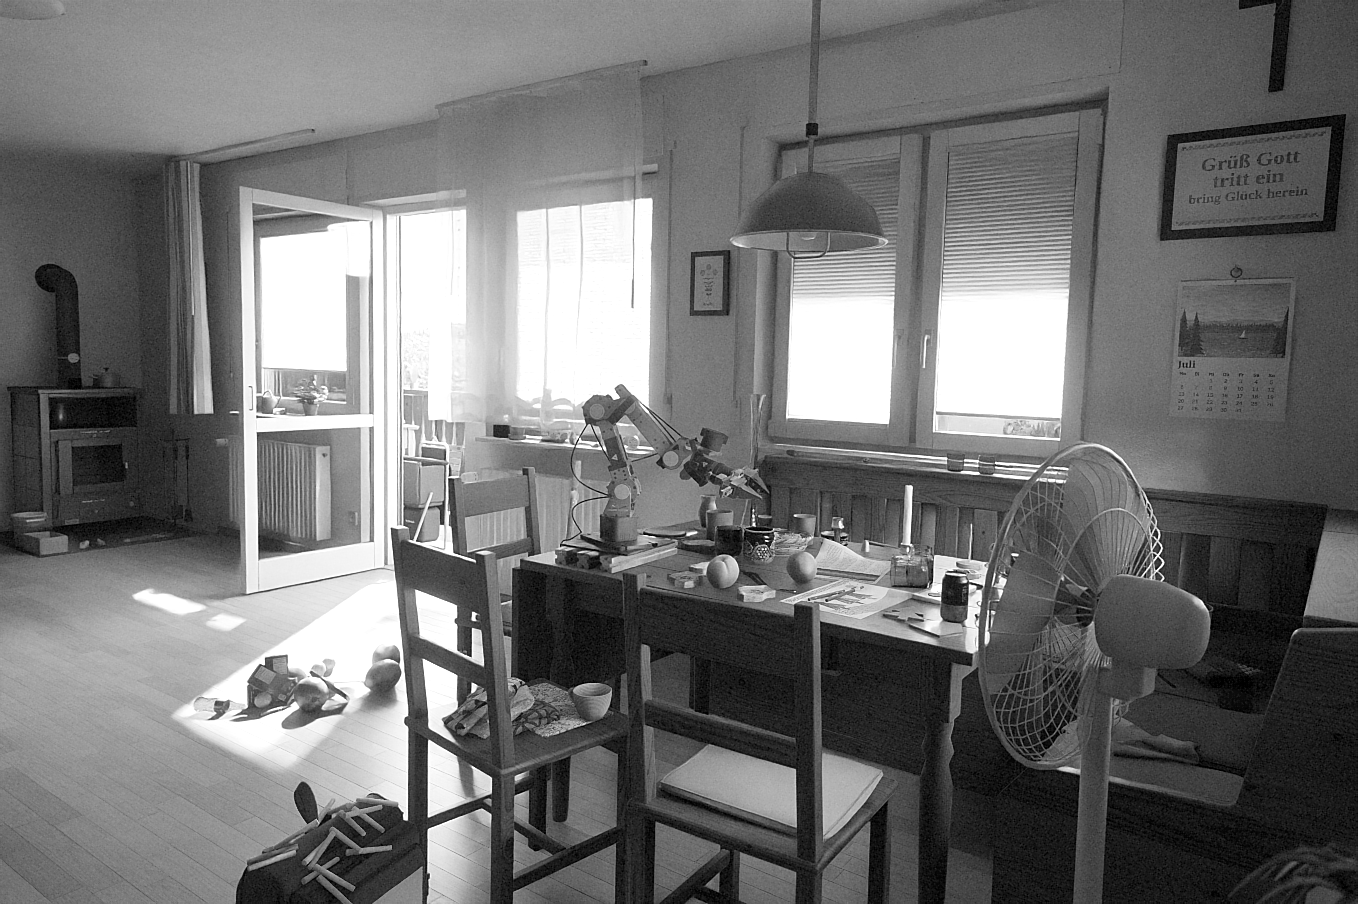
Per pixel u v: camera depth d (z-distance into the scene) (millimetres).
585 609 2472
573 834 2491
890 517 3467
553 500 4328
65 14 3499
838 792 1755
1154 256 2900
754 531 2474
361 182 5254
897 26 3351
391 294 5451
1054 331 3190
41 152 6023
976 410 3362
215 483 6420
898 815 2641
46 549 5667
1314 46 2638
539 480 4371
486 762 1902
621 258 4314
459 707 2115
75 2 3374
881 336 3564
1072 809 1617
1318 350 2667
